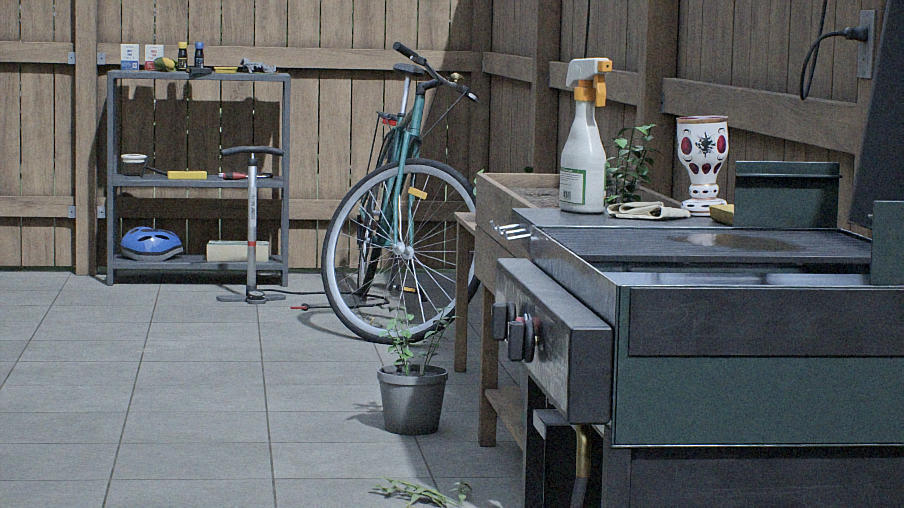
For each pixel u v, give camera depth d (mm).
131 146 8204
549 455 2522
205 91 8213
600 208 2702
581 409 1957
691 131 2688
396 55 8255
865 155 2541
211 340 6614
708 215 2701
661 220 2640
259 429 5208
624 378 1959
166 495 4471
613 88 5470
